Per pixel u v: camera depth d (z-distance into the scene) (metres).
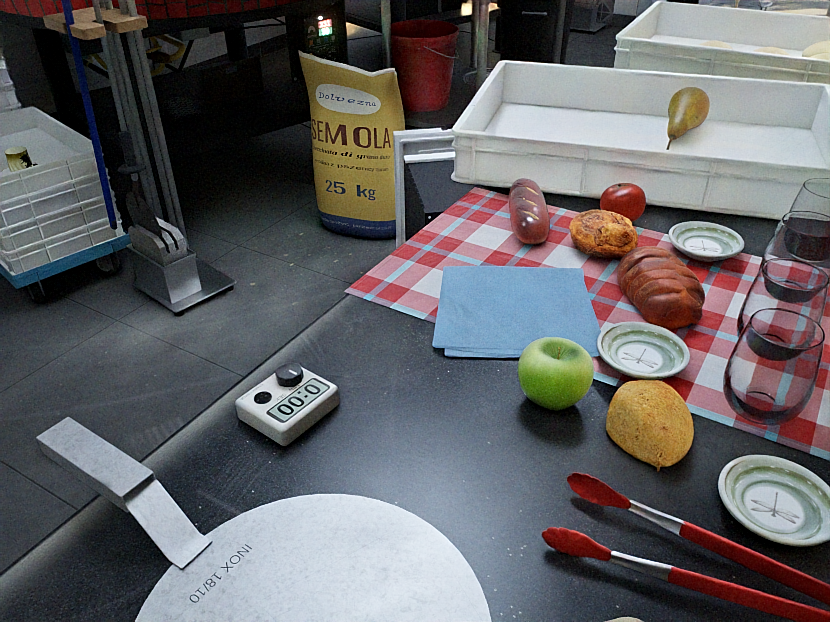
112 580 0.568
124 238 2.586
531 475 0.654
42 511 1.781
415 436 0.696
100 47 3.052
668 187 1.066
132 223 3.027
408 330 0.838
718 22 1.788
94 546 0.595
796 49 1.738
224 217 3.064
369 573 0.570
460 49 5.175
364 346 0.813
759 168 1.014
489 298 0.881
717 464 0.663
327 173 2.762
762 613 0.540
